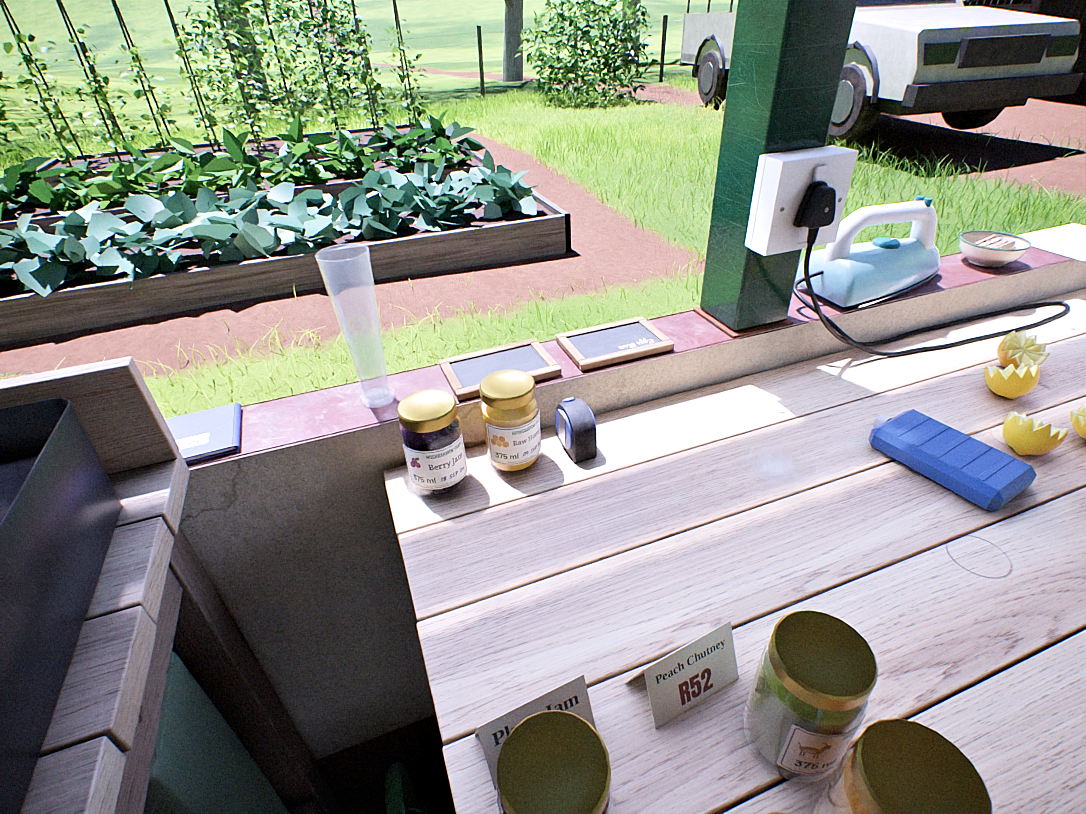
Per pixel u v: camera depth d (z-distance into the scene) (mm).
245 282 3164
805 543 623
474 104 10643
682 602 567
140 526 540
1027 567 586
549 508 681
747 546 622
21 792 347
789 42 659
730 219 816
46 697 388
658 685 462
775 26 661
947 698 491
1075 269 1097
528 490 708
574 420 723
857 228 895
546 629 547
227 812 659
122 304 3005
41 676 387
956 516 647
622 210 4432
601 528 652
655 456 753
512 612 564
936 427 730
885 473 710
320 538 781
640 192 4613
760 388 877
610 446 773
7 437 508
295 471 713
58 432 472
